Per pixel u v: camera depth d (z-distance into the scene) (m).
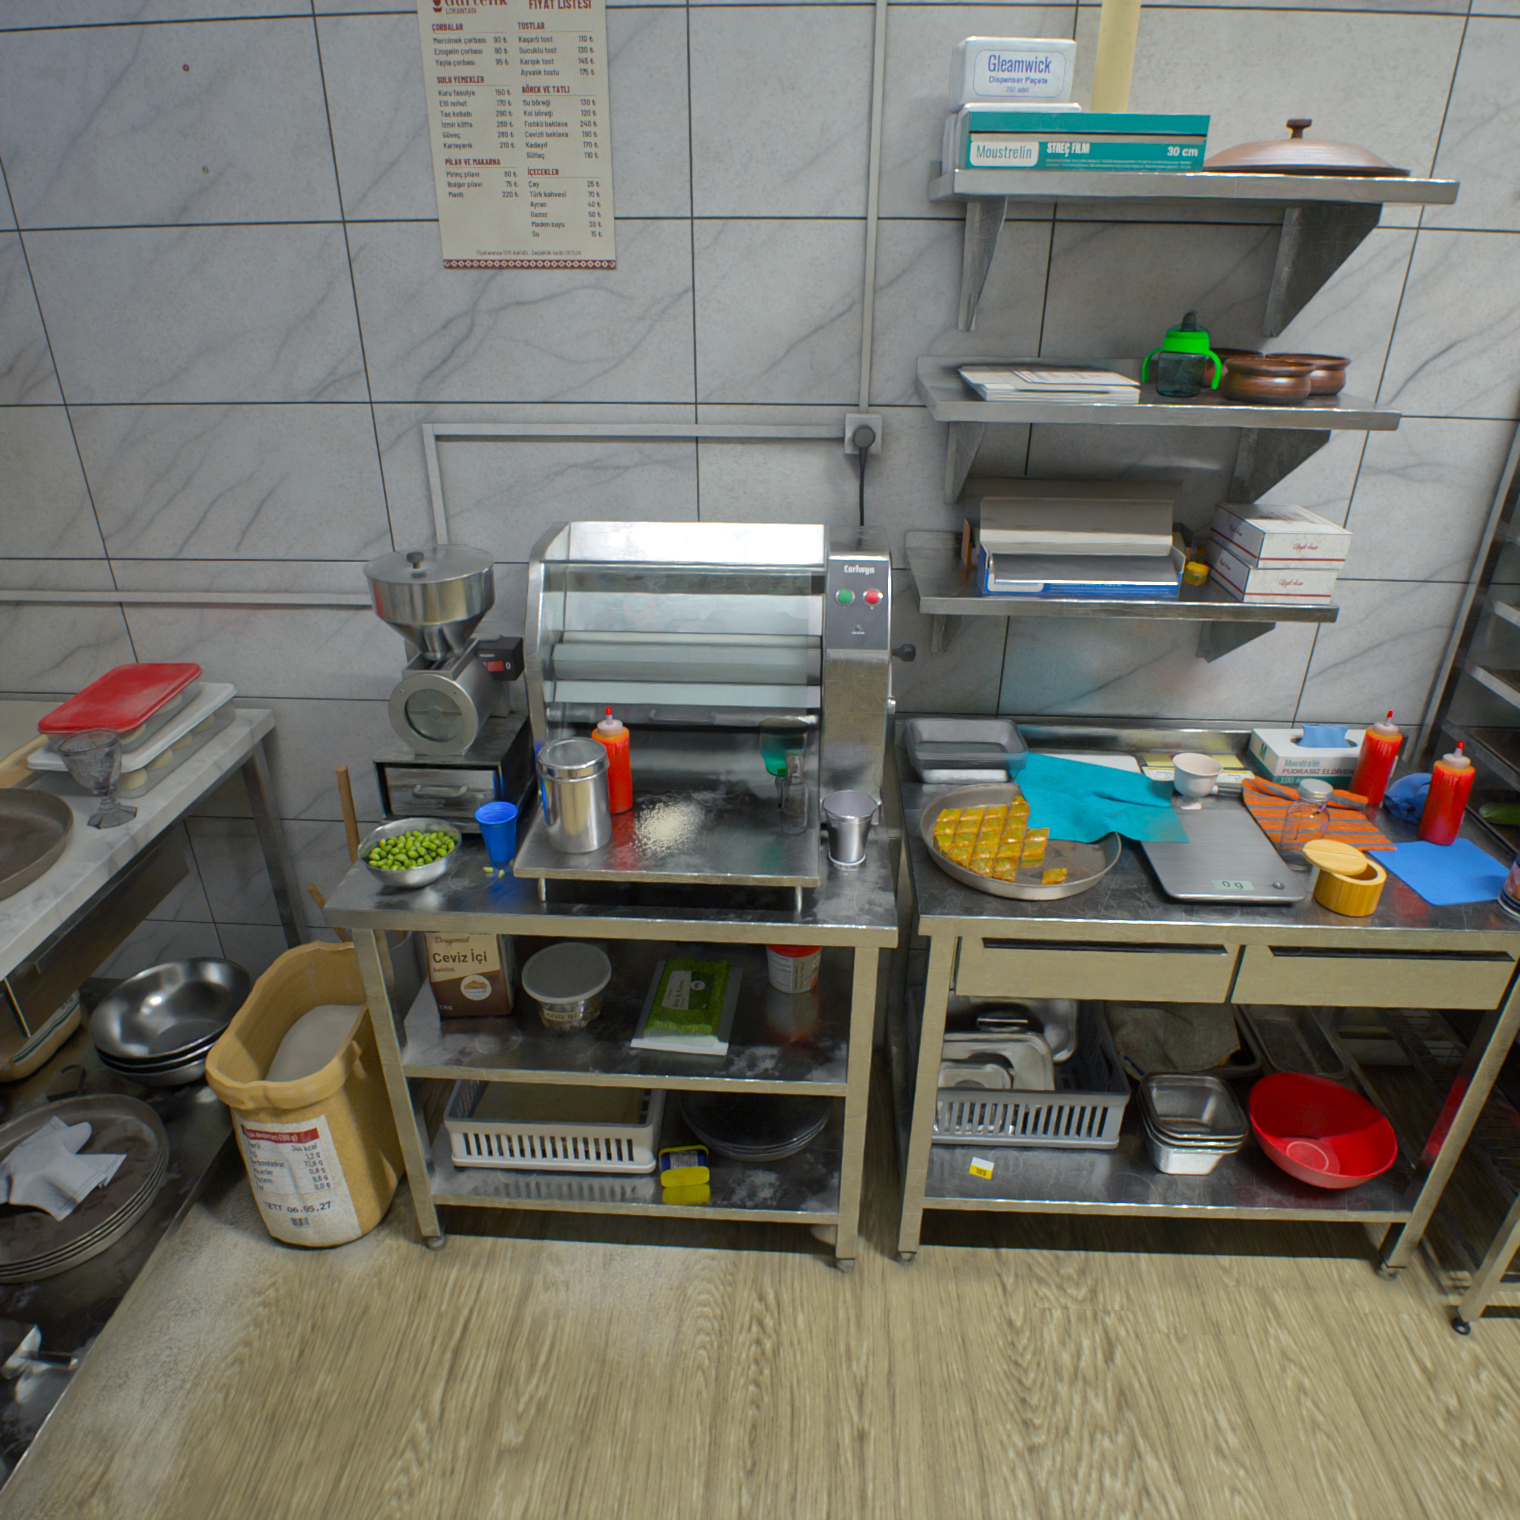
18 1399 1.539
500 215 1.686
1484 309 1.668
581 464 1.873
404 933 2.281
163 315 1.788
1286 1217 1.842
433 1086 2.375
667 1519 1.557
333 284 1.751
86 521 1.972
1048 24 1.525
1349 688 1.991
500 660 1.746
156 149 1.665
